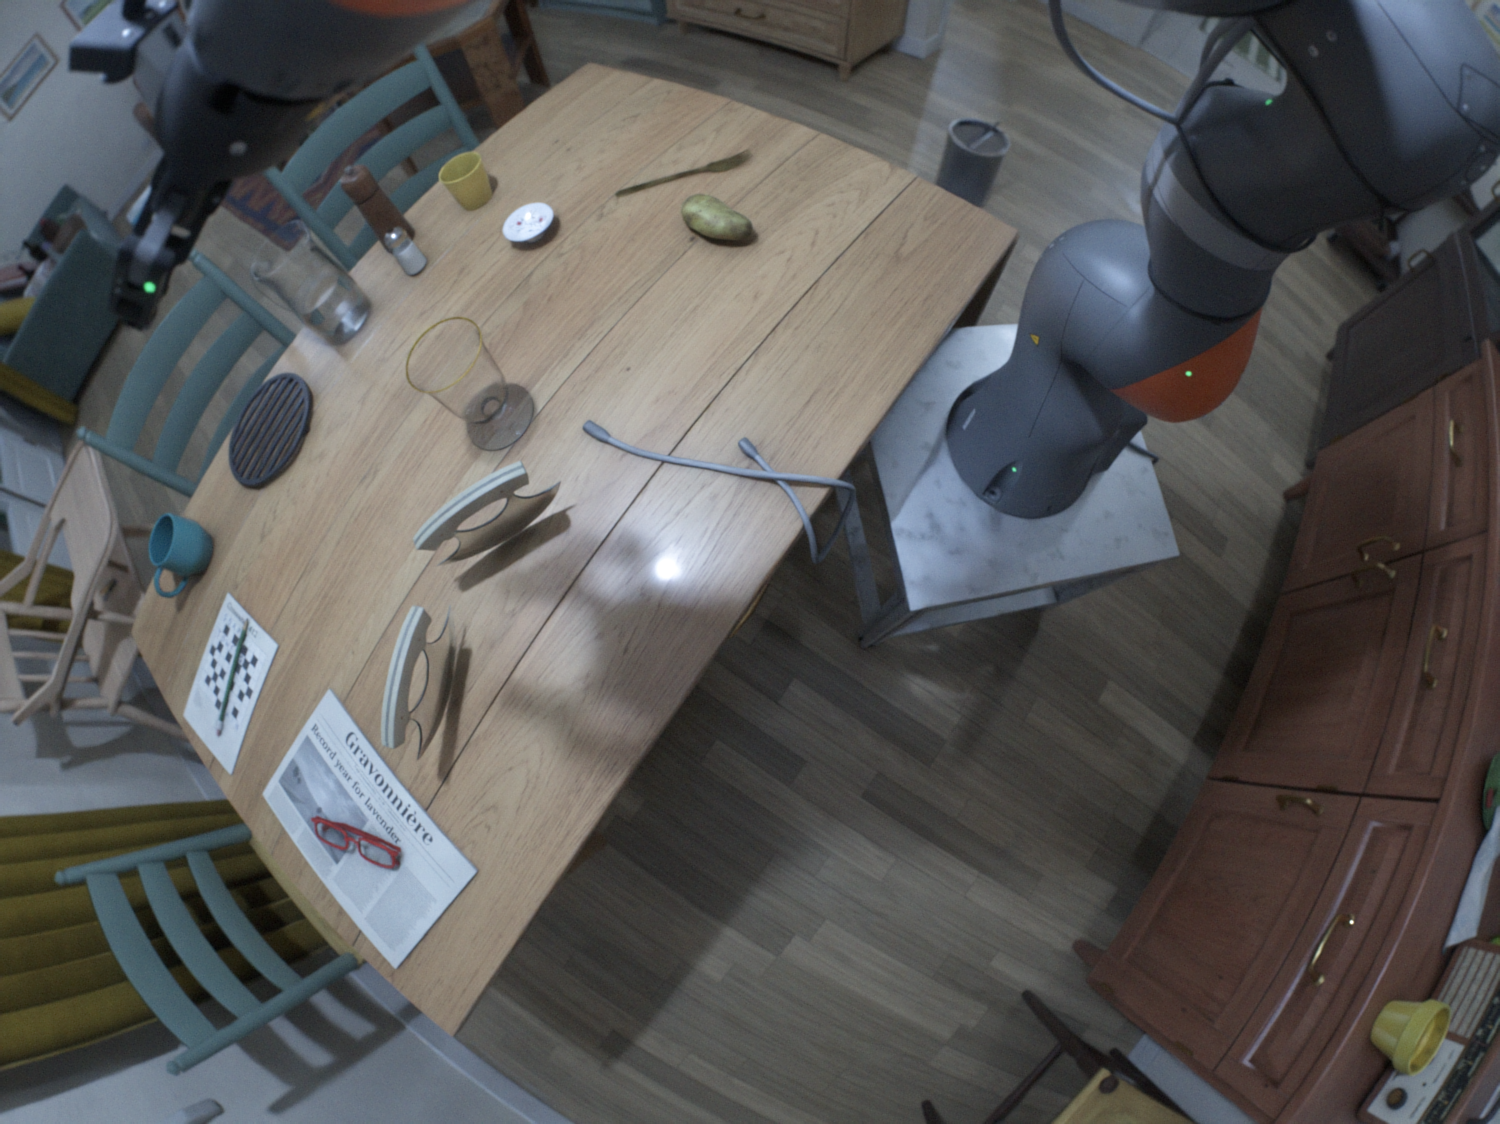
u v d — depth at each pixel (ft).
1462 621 1.963
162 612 2.020
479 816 1.933
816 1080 3.916
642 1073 3.893
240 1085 1.873
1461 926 1.362
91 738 2.876
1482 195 3.156
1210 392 1.538
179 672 1.973
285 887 2.712
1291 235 0.880
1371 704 2.454
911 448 2.887
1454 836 1.516
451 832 1.918
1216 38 0.729
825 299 2.302
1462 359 2.571
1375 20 0.301
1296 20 0.433
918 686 4.489
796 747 4.399
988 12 6.234
